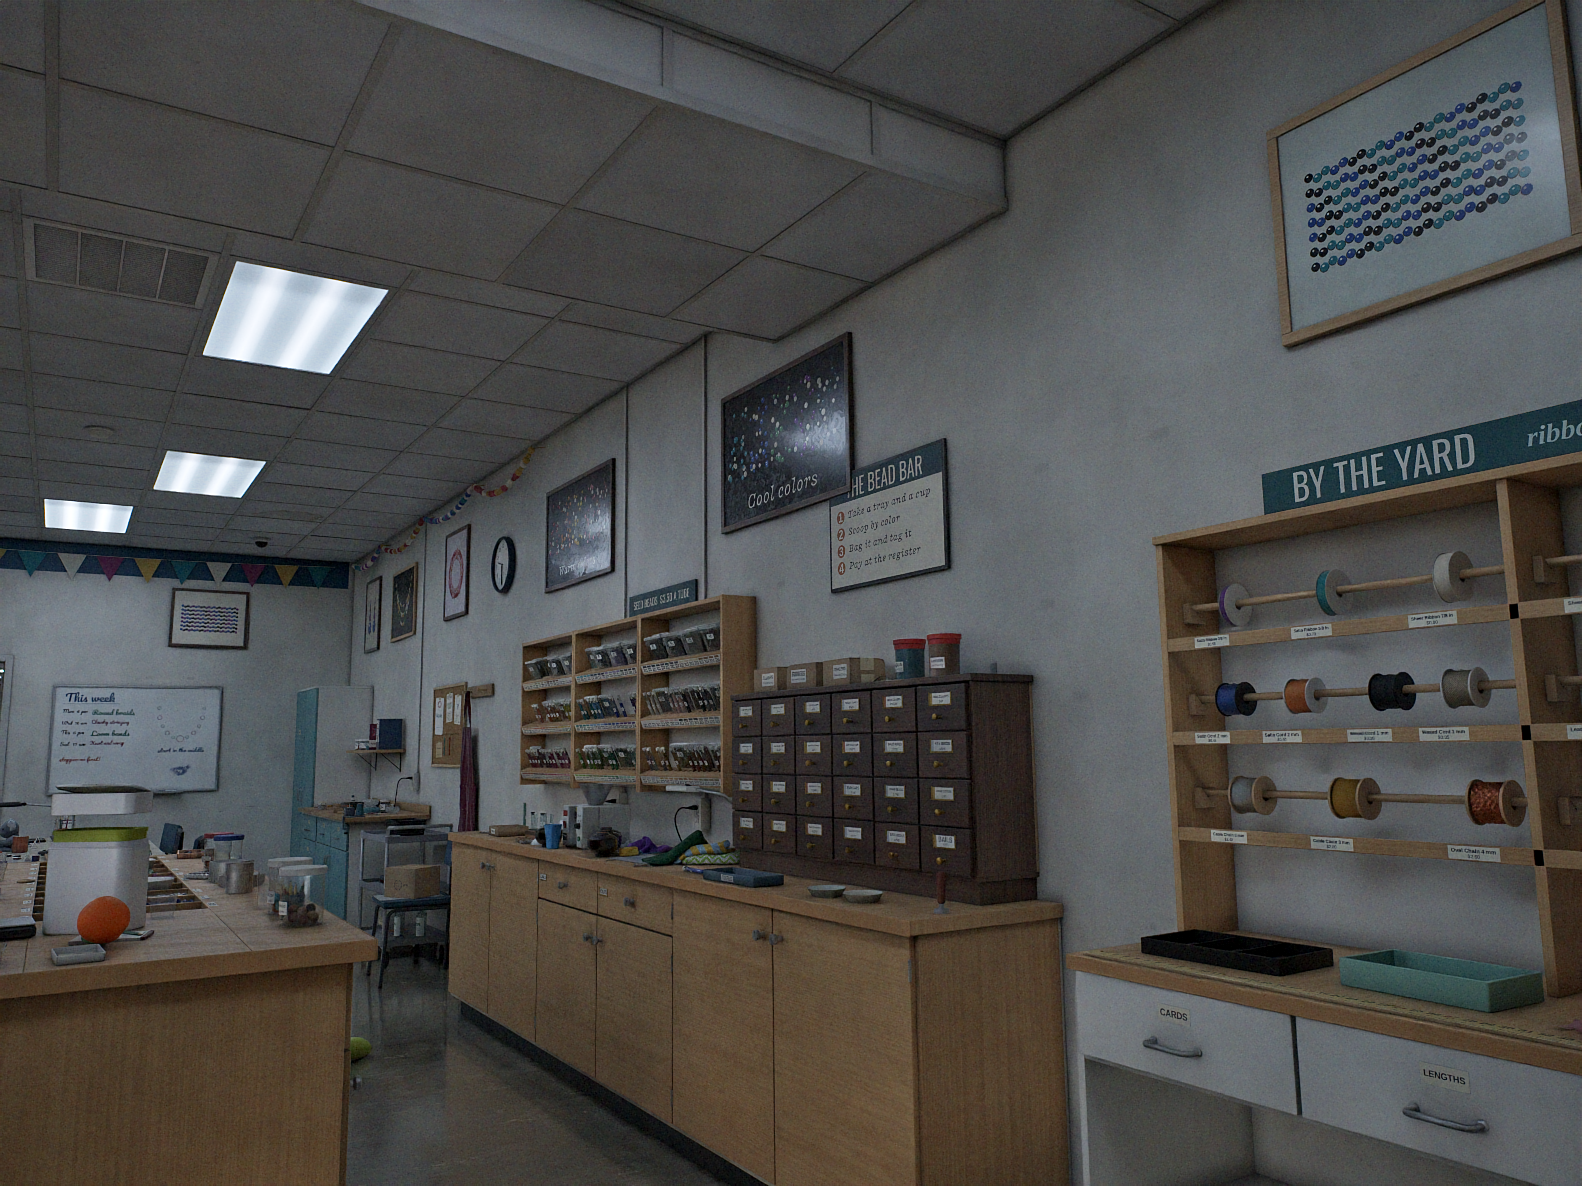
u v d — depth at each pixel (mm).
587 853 4579
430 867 6776
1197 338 2728
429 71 2616
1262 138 2611
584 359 5187
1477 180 2182
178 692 9724
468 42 2507
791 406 4240
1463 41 2216
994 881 2977
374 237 3458
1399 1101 1692
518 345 5000
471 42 2507
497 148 2951
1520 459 1912
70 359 5098
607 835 4412
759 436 4425
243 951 2403
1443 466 2019
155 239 3928
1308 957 2062
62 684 9300
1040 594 3114
